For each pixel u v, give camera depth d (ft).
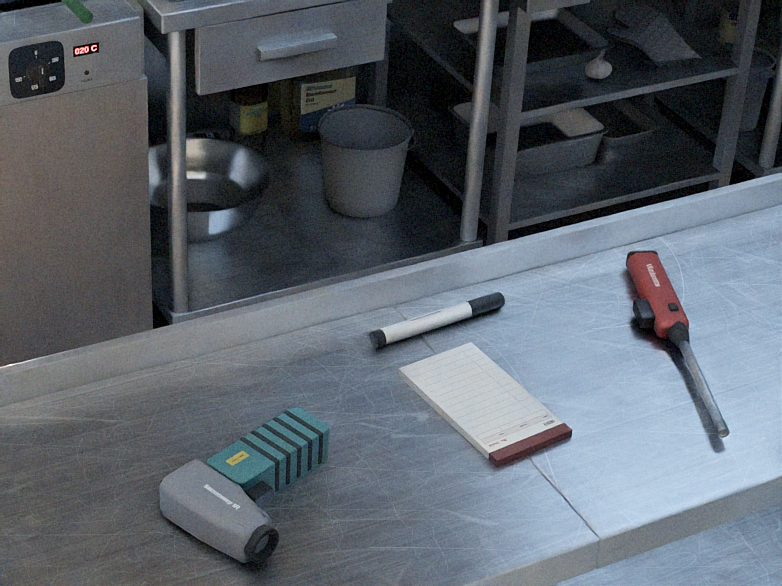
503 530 4.417
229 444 4.642
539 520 4.454
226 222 12.446
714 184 14.179
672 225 5.607
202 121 14.146
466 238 12.891
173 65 10.919
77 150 10.878
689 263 5.473
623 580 6.733
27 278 11.207
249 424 4.715
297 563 4.281
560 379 4.947
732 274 5.434
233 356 4.960
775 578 6.773
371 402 4.820
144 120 10.995
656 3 14.400
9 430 4.639
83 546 4.288
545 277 5.367
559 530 4.426
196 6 10.693
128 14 10.562
